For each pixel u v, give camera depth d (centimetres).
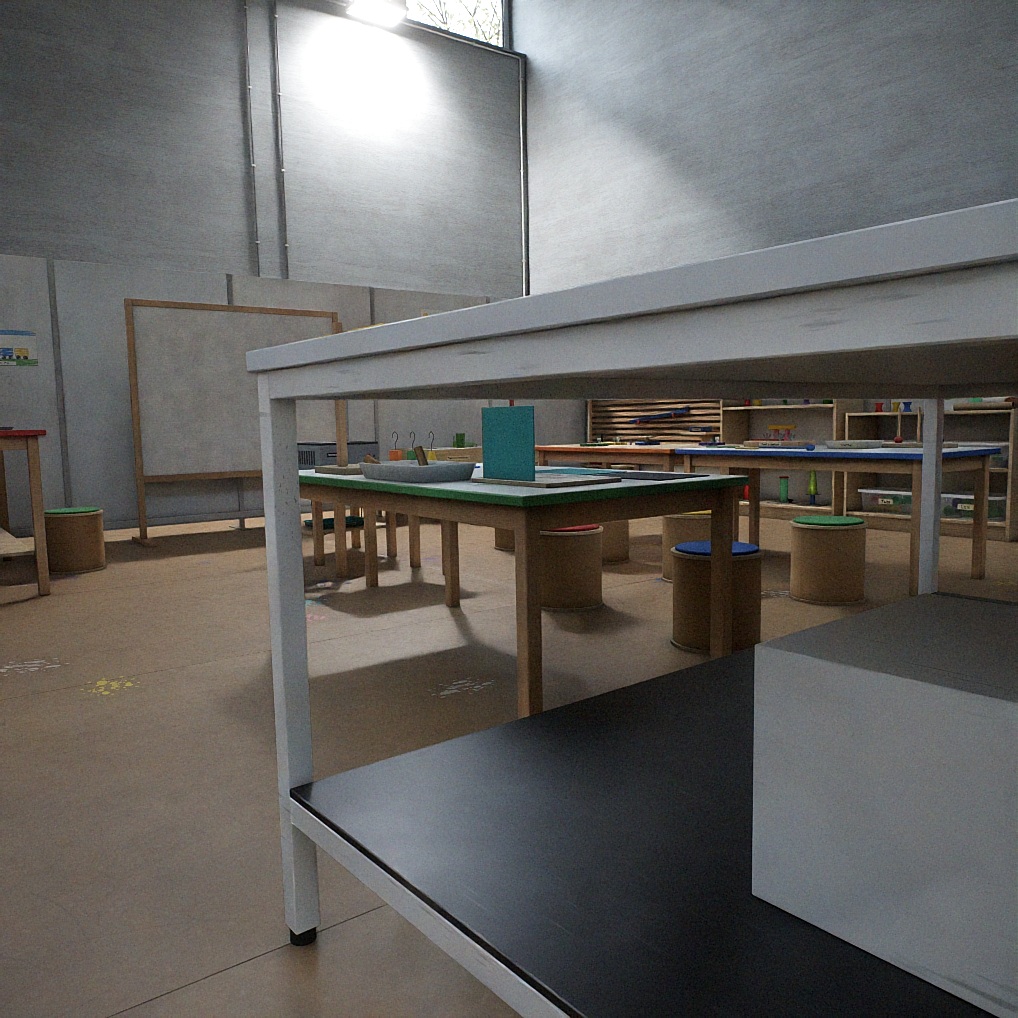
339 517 391.1
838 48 589.7
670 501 206.9
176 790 166.9
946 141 537.1
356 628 296.1
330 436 596.0
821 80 601.8
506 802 107.6
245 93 692.4
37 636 294.1
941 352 99.9
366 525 367.8
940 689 69.0
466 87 818.6
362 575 399.4
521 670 183.9
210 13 671.4
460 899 85.9
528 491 184.5
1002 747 65.6
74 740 194.9
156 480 526.9
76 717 210.4
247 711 212.2
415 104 786.7
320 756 182.5
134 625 307.5
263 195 707.5
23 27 596.4
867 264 44.1
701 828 99.7
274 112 707.9
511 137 854.7
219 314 543.5
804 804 79.9
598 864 92.1
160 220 660.3
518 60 852.9
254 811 157.1
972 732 67.3
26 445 359.7
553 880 89.1
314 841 107.9
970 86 523.1
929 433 223.9
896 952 73.9
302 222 729.5
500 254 857.1
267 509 110.9
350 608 328.4
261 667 250.7
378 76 762.2
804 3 607.5
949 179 537.5
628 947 77.6
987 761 66.6
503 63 842.3
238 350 552.5
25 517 510.1
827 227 607.2
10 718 210.7
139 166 648.4
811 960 75.2
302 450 445.8
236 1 682.8
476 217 836.5
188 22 662.0
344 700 219.1
